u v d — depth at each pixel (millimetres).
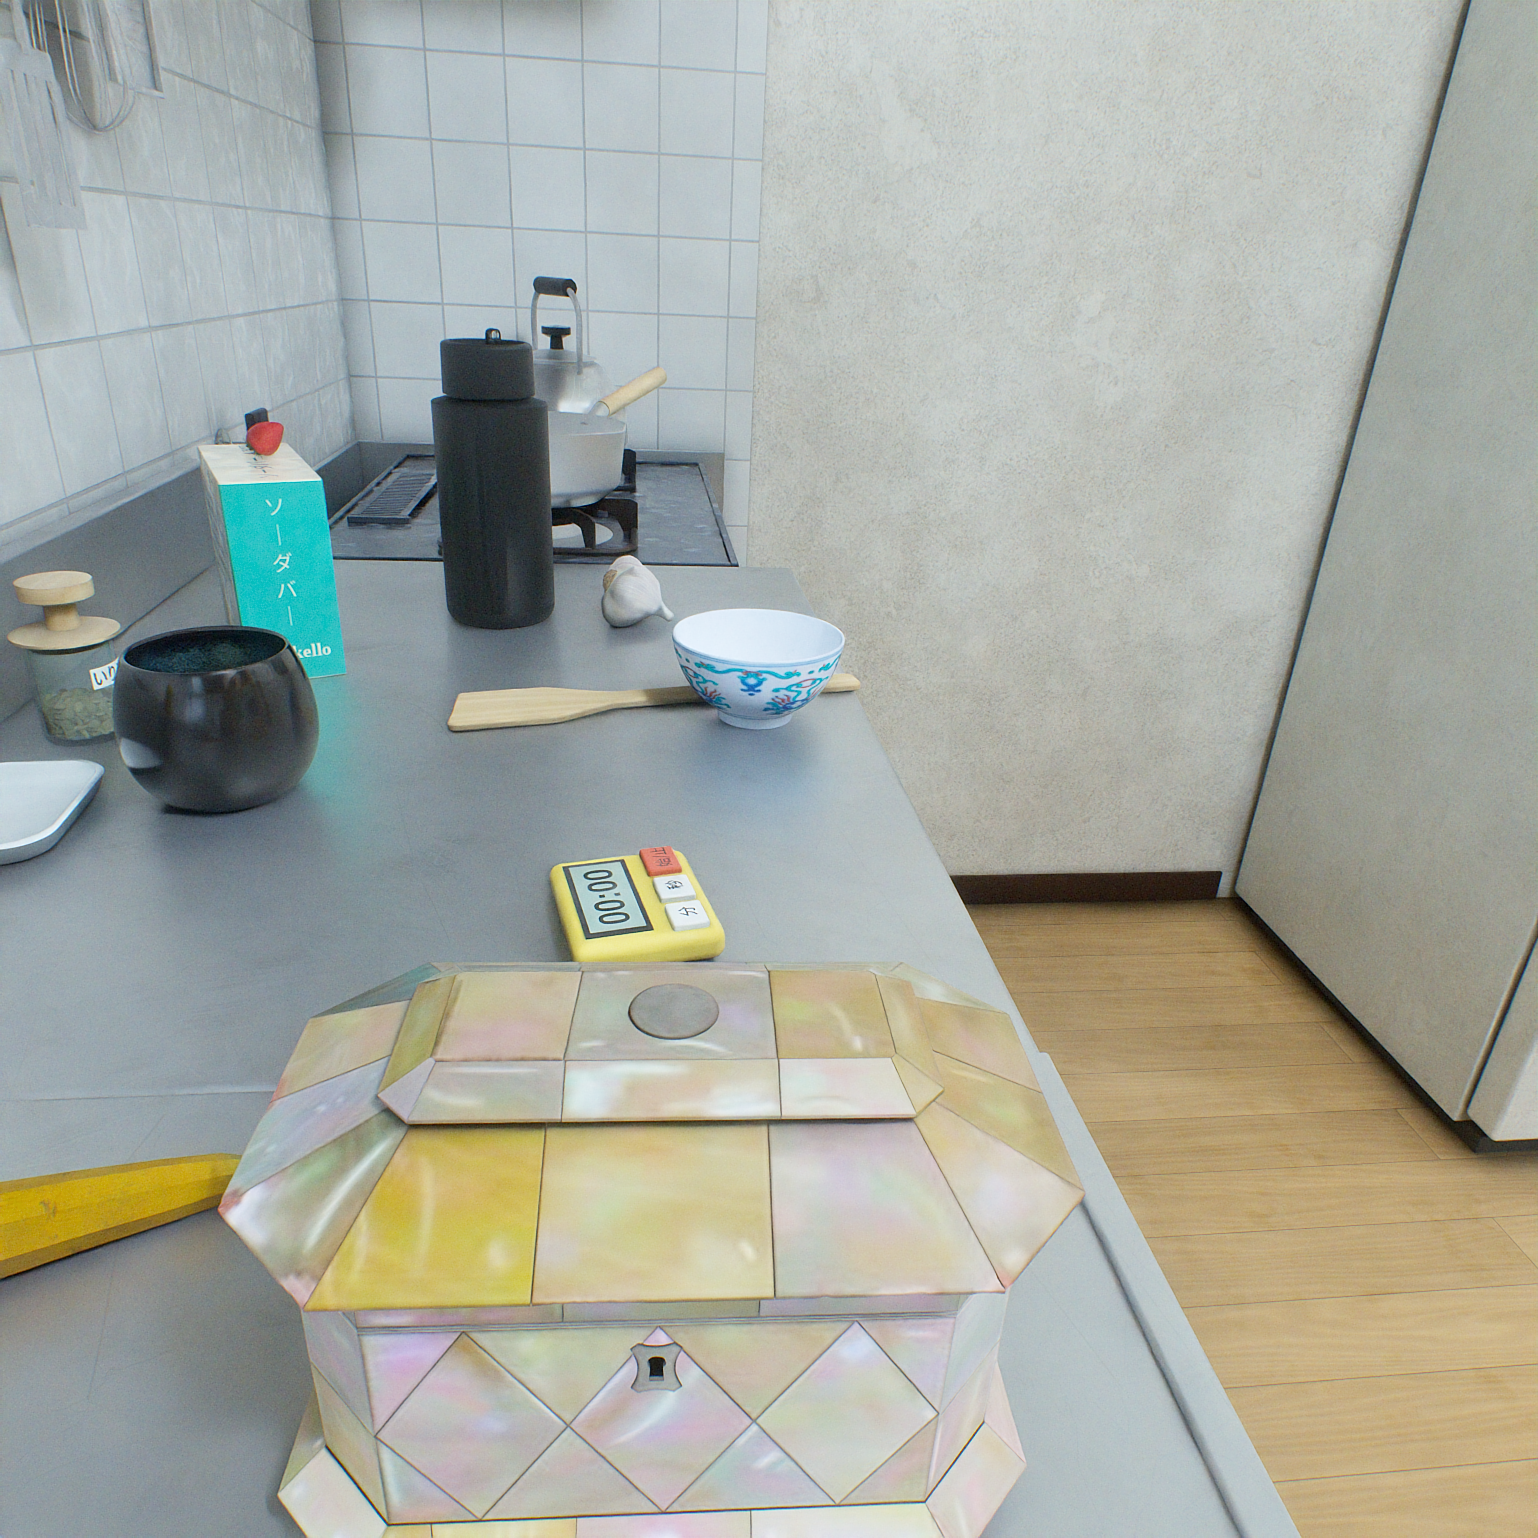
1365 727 1843
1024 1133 258
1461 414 1626
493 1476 253
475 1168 231
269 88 1306
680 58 1546
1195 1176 1569
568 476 1173
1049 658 2011
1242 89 1646
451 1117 233
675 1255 223
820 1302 236
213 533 866
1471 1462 1204
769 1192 233
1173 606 1994
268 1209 230
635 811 645
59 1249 340
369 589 1029
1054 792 2134
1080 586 1957
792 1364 244
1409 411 1735
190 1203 358
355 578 1060
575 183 1597
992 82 1605
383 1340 232
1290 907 2056
